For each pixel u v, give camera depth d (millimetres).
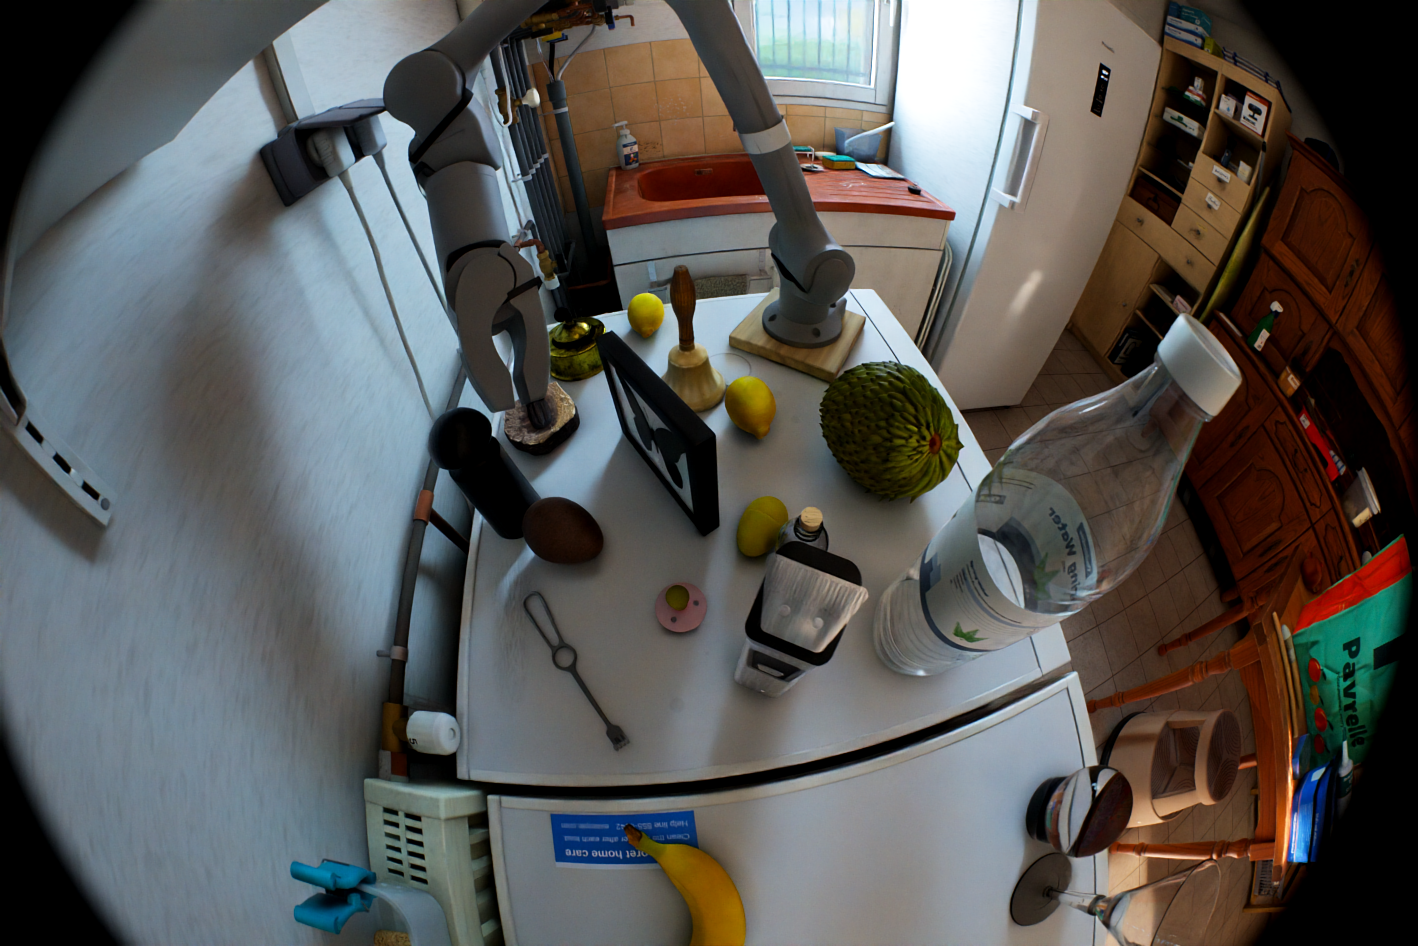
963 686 280
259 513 201
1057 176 640
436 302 493
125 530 82
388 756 243
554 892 214
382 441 371
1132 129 419
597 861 231
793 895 206
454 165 237
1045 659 276
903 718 276
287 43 101
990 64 516
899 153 1095
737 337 511
